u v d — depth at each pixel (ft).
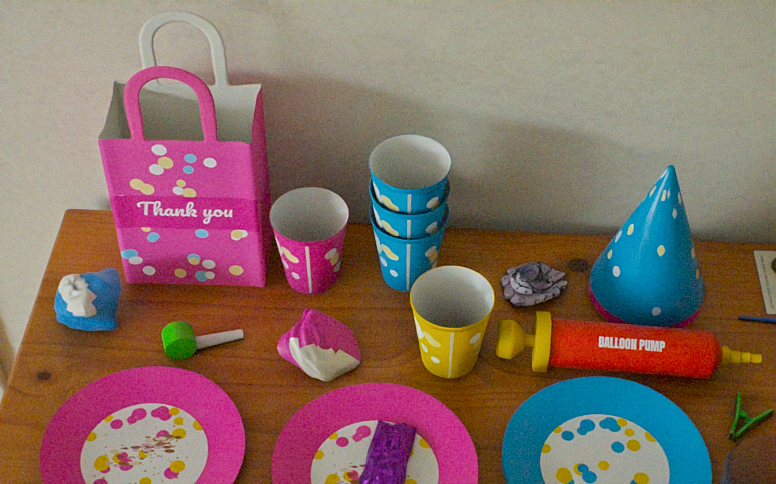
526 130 4.314
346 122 4.342
